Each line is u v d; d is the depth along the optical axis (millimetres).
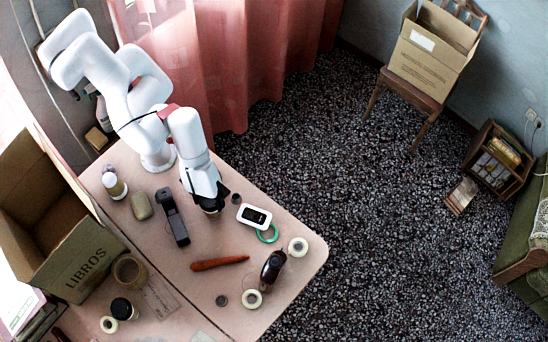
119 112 732
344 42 2495
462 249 1779
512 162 1738
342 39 2494
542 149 1716
